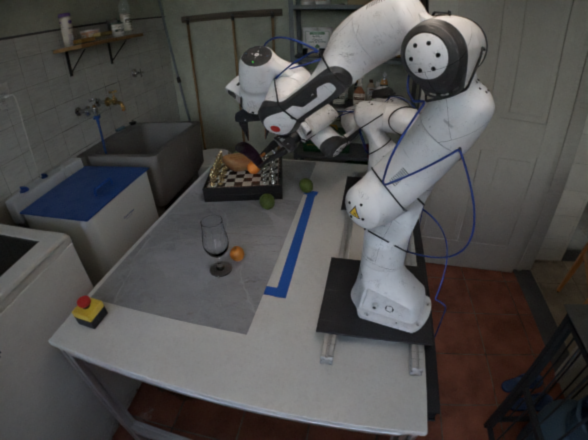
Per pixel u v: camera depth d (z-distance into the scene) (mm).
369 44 538
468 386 1422
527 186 1742
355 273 986
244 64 709
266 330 863
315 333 849
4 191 1326
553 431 885
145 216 1608
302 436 1294
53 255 962
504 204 1840
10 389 771
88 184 1479
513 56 1418
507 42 1386
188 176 2110
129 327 869
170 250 1162
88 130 1863
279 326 873
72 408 1015
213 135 3012
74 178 1549
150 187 1642
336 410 666
